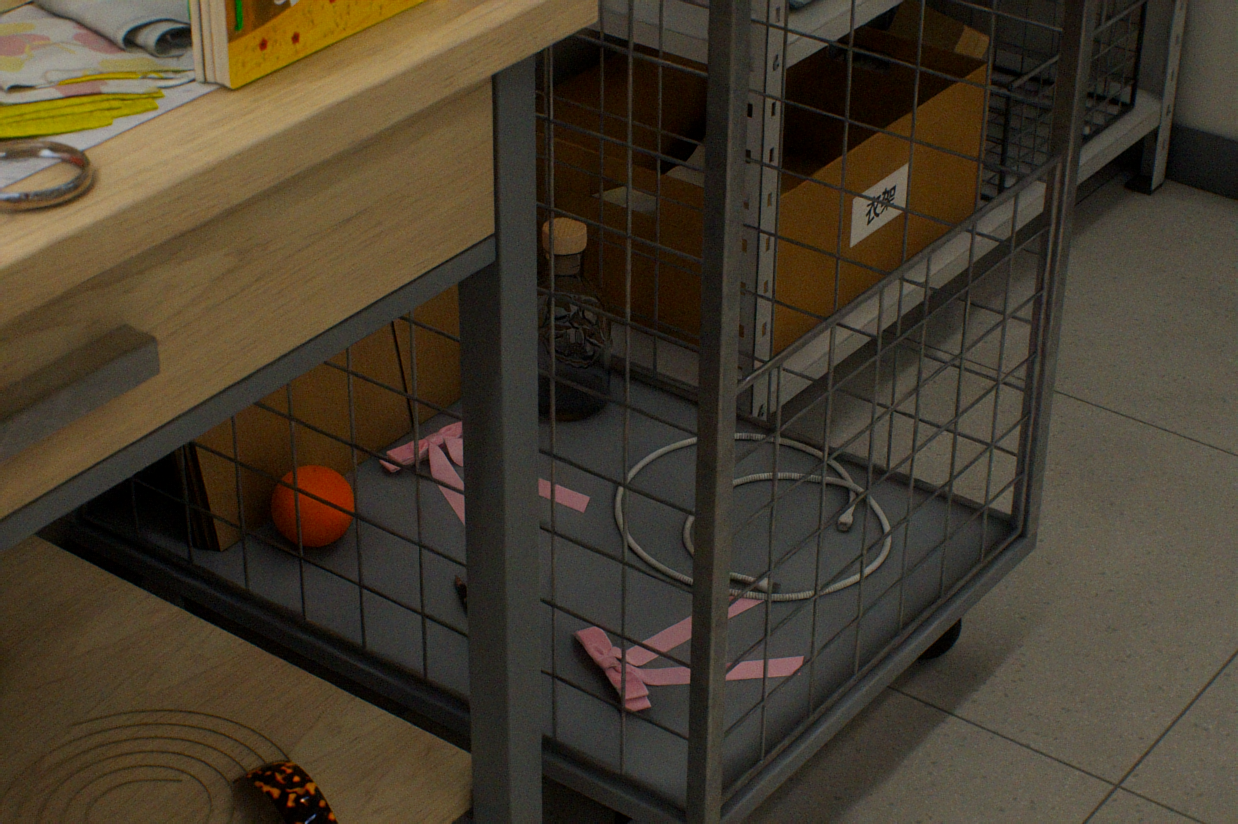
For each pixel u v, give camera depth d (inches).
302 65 60.10
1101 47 135.06
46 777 79.14
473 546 73.68
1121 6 133.28
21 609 86.73
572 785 84.52
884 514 97.39
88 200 53.97
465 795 78.69
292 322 61.72
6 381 54.42
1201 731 95.41
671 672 88.72
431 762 79.97
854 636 90.67
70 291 55.13
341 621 91.18
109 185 54.59
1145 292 124.81
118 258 54.18
